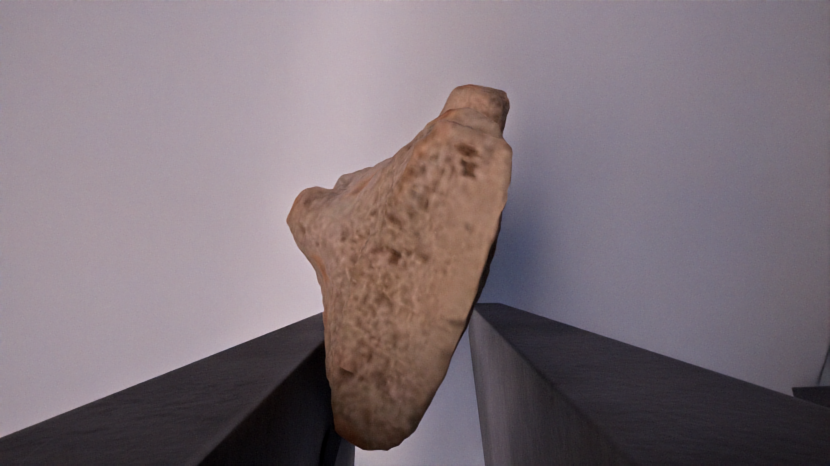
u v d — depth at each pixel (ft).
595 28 0.547
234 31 0.581
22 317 0.633
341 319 0.205
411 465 0.607
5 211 0.623
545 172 0.565
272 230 0.597
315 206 0.225
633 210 0.560
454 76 0.564
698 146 0.549
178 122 0.595
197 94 0.590
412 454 0.606
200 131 0.594
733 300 0.559
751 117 0.542
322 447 0.246
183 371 0.206
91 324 0.626
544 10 0.550
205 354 0.617
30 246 0.624
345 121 0.579
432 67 0.565
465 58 0.562
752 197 0.549
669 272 0.563
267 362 0.214
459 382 0.593
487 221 0.169
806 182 0.543
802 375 0.560
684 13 0.539
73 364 0.633
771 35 0.533
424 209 0.180
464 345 0.589
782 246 0.550
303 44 0.575
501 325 0.287
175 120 0.595
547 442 0.171
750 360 0.563
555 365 0.187
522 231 0.572
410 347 0.188
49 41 0.600
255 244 0.600
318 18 0.571
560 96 0.556
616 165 0.558
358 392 0.197
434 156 0.173
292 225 0.229
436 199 0.176
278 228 0.596
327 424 0.261
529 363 0.193
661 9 0.540
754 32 0.535
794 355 0.559
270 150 0.589
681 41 0.541
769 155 0.544
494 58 0.559
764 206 0.548
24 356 0.637
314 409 0.231
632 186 0.558
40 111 0.608
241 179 0.595
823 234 0.546
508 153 0.166
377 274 0.193
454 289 0.177
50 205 0.617
